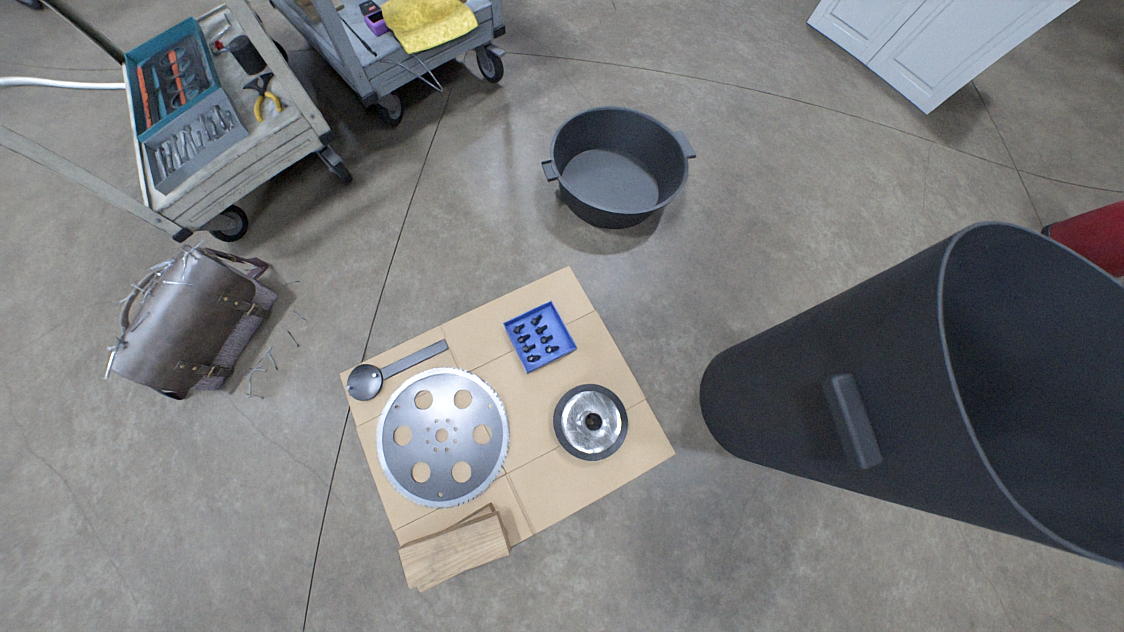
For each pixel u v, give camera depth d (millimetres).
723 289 876
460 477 728
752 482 741
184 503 694
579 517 717
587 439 727
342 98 1063
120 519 670
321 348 812
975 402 429
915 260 329
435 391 772
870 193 992
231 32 840
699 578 683
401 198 941
